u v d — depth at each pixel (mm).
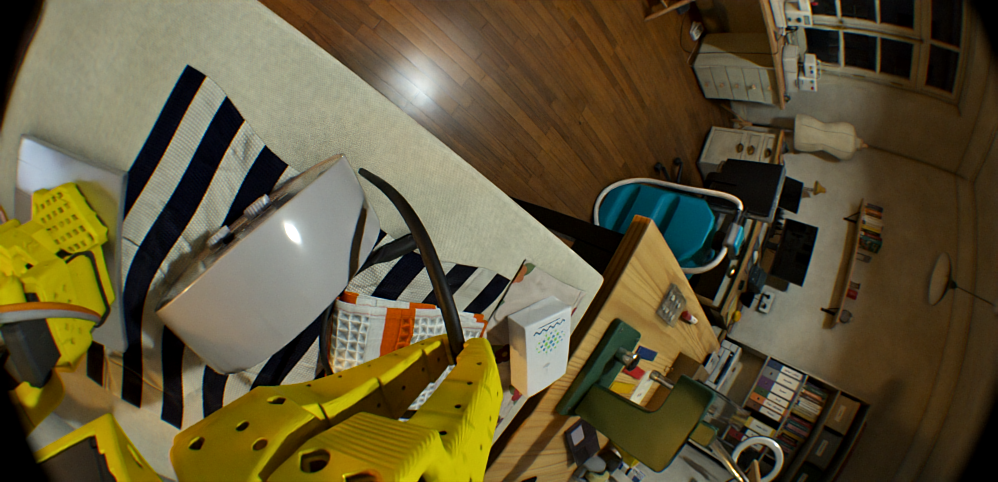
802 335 1646
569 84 1436
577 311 414
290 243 97
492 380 78
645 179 1667
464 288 299
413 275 266
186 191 145
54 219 55
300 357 222
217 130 150
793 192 1938
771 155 1875
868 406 857
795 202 1913
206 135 146
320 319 226
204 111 140
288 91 173
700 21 2050
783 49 1469
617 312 479
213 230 163
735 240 1118
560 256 364
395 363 87
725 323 1813
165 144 127
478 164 1286
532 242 333
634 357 457
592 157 1651
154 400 136
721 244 1231
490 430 69
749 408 1668
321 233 109
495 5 1114
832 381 1292
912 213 1113
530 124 1374
